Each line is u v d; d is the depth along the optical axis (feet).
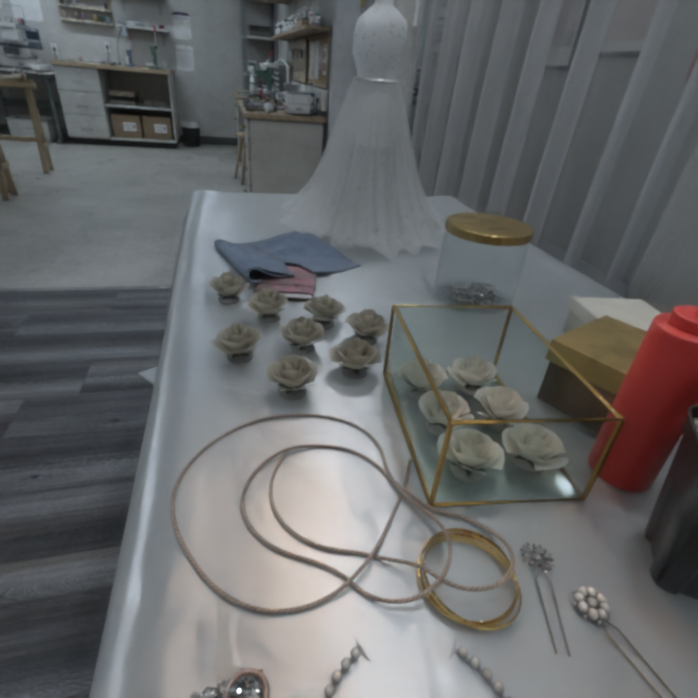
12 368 5.828
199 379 1.719
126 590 1.029
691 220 2.794
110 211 11.739
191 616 0.995
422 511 1.285
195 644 0.951
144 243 9.968
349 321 2.078
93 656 3.155
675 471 1.134
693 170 2.781
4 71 17.294
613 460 1.391
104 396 5.482
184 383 1.683
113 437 4.913
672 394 1.226
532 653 0.991
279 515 1.226
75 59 18.955
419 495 1.332
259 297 2.156
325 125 11.367
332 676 0.912
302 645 0.969
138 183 14.440
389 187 3.098
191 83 20.655
